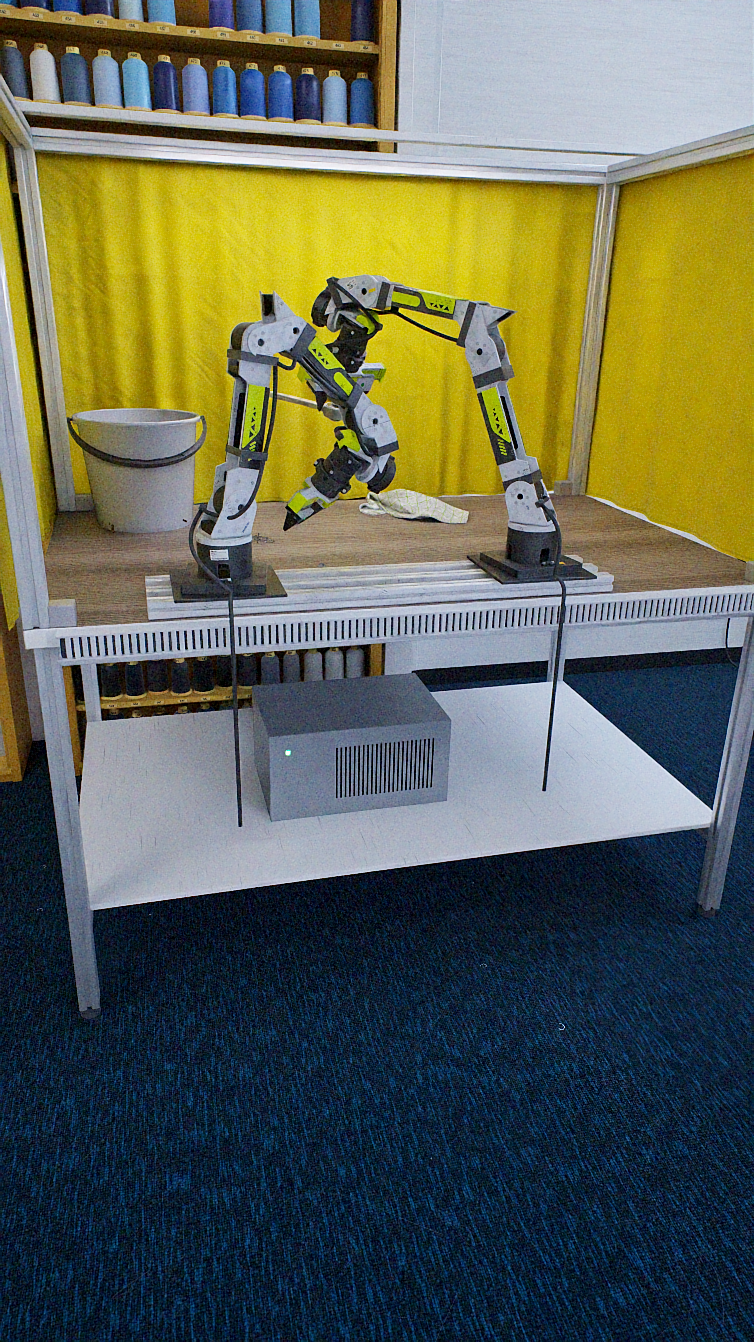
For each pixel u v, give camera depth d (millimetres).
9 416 1319
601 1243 1354
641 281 2233
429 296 1592
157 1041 1693
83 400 2197
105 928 1990
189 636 1469
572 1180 1446
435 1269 1312
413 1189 1425
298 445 2362
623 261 2310
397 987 1835
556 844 1925
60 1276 1296
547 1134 1523
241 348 1426
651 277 2192
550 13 2588
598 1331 1242
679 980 1875
